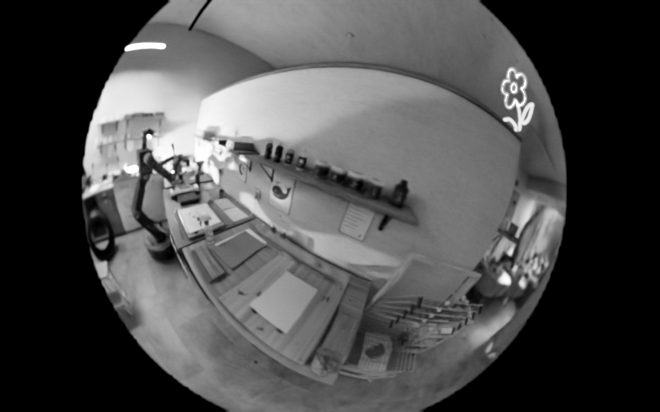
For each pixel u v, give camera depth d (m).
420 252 0.596
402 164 0.587
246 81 0.954
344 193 0.527
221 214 0.939
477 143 0.381
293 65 2.474
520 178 1.154
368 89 0.581
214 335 0.433
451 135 0.449
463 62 0.651
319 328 0.389
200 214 0.783
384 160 0.621
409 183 0.586
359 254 0.755
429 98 0.459
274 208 0.986
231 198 1.227
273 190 0.953
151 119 0.795
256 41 1.446
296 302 0.495
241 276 0.539
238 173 1.131
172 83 0.849
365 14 0.707
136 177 0.614
